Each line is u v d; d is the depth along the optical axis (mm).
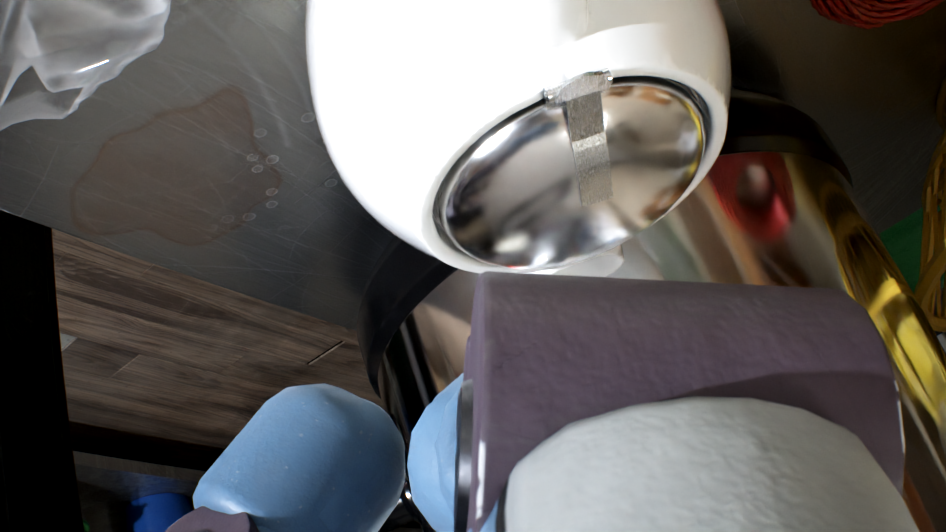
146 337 1943
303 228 378
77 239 1582
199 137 311
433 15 180
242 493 96
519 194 187
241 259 382
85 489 2125
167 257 364
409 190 193
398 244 366
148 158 311
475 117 176
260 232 371
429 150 184
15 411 557
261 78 297
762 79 391
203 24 269
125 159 307
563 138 179
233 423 2463
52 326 658
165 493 2294
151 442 2410
